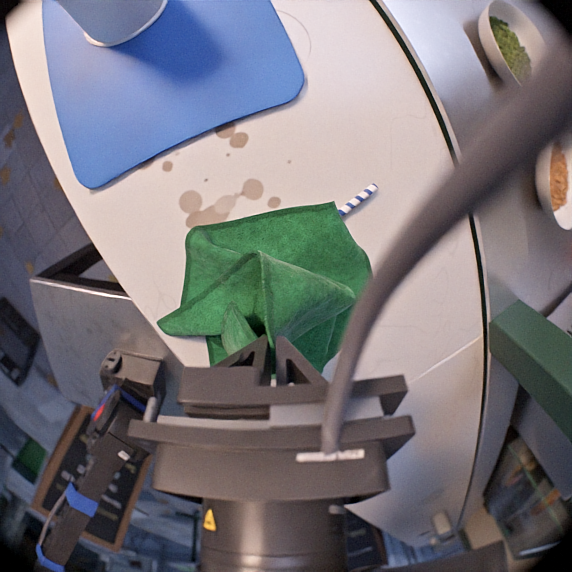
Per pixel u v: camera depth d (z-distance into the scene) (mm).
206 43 141
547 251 292
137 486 1185
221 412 99
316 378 125
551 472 236
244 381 99
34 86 129
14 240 1047
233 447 79
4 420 1669
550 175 224
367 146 185
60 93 136
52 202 1013
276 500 67
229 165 184
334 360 258
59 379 441
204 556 58
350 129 179
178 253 206
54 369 430
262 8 132
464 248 224
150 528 2713
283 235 201
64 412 1572
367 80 164
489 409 323
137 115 158
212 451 81
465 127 167
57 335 399
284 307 155
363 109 173
